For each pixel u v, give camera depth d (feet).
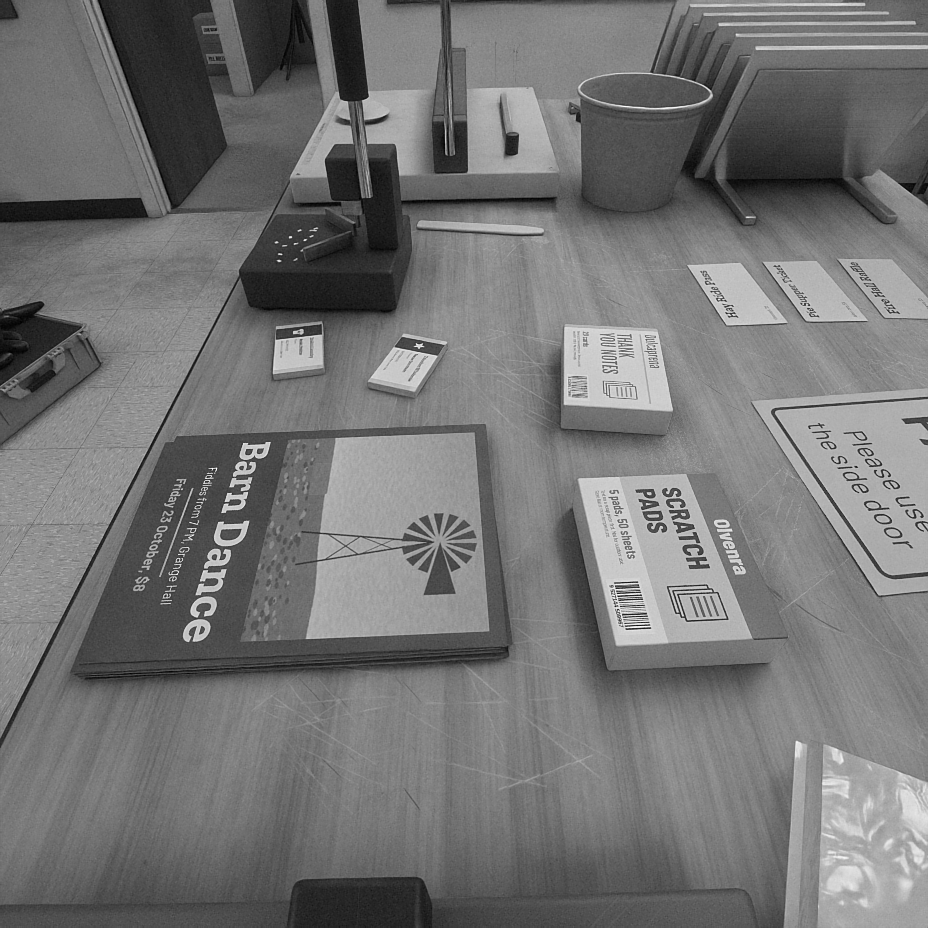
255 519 1.532
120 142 9.203
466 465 1.652
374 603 1.354
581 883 1.009
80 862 1.042
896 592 1.383
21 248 9.346
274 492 1.596
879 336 2.112
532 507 1.593
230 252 9.065
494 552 1.446
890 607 1.362
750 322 2.182
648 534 1.380
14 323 6.786
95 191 9.736
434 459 1.670
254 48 15.387
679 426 1.803
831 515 1.549
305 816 1.089
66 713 1.229
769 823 1.065
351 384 1.977
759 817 1.072
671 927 0.835
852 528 1.518
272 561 1.440
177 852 1.052
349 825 1.078
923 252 2.544
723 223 2.767
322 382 1.988
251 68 15.160
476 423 1.830
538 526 1.548
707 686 1.244
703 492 1.466
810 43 2.570
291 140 12.626
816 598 1.383
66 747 1.181
